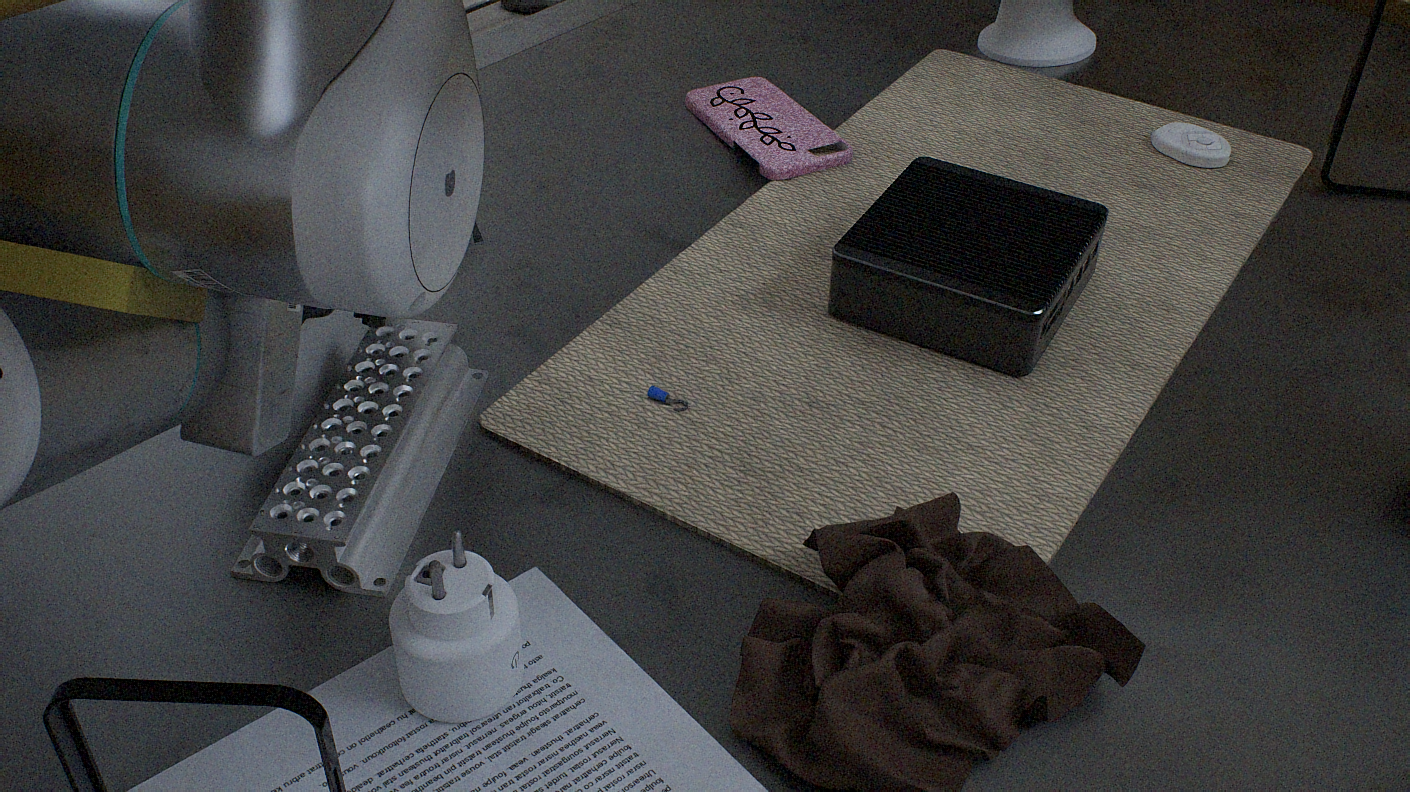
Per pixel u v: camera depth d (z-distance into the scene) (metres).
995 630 0.634
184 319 0.512
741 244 0.888
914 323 0.798
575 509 0.701
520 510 0.700
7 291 0.473
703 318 0.825
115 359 0.513
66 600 0.648
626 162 0.977
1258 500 0.714
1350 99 0.919
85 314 0.502
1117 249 0.891
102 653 0.624
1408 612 0.655
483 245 0.891
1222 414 0.768
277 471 0.720
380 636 0.634
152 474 0.717
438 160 0.469
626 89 1.065
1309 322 0.838
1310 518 0.704
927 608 0.589
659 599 0.654
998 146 0.995
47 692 0.606
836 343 0.807
